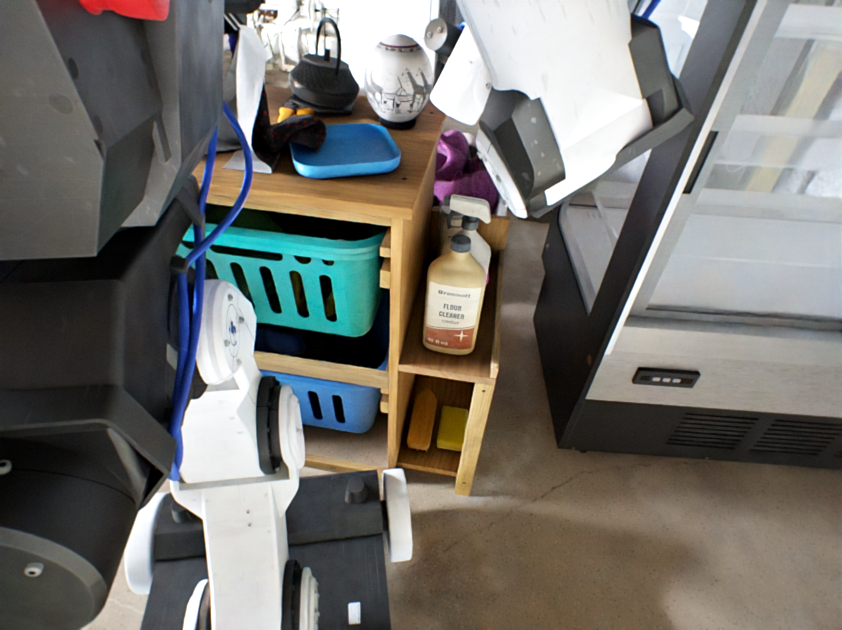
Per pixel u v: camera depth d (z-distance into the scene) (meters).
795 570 1.185
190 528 0.982
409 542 1.048
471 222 0.966
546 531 1.228
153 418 0.276
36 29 0.148
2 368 0.244
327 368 1.045
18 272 0.263
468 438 1.121
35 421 0.231
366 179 0.785
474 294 0.915
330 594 0.942
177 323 0.362
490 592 1.115
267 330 1.310
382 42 0.863
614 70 0.287
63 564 0.222
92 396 0.242
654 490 1.328
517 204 0.368
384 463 1.350
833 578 1.175
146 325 0.288
